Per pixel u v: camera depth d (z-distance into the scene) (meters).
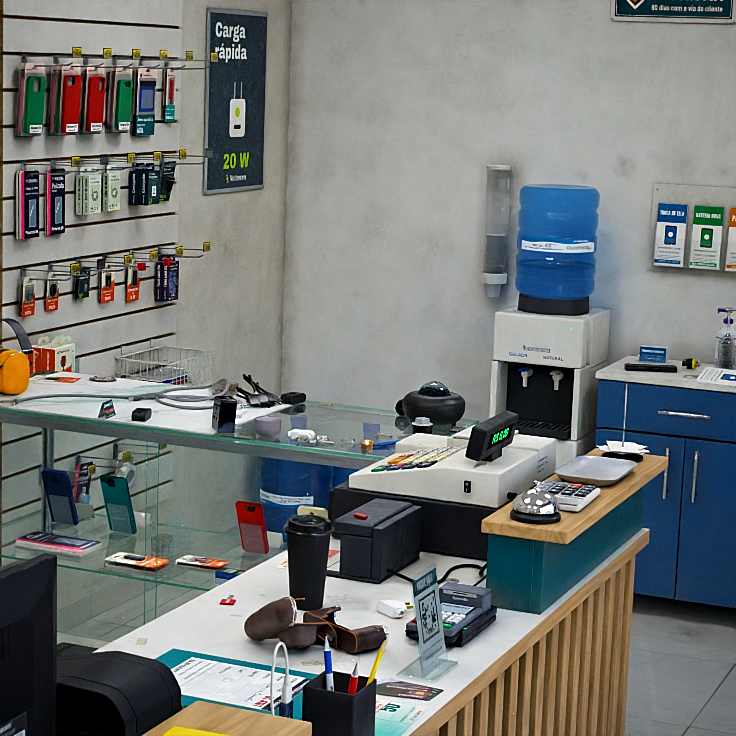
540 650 3.048
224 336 6.408
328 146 6.661
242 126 6.355
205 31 6.064
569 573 3.147
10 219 5.100
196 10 5.994
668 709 5.128
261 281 6.635
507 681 2.918
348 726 2.329
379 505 3.276
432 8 6.428
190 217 6.095
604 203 6.276
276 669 2.685
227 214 6.338
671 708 5.137
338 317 6.740
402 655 2.778
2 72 5.000
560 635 3.179
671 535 5.914
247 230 6.491
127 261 5.369
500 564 3.025
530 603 3.014
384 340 6.678
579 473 3.376
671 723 5.021
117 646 2.772
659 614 6.026
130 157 5.327
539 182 6.359
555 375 6.070
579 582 3.208
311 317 6.784
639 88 6.172
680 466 5.870
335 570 3.198
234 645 2.796
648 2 6.110
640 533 3.564
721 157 6.093
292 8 6.643
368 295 6.679
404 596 3.086
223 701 2.541
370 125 6.583
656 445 5.892
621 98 6.202
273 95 6.576
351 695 2.321
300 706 2.535
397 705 2.560
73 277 5.430
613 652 3.526
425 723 2.505
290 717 2.258
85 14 5.350
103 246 5.570
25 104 5.055
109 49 5.164
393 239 6.609
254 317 6.611
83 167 5.390
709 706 5.166
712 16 6.032
